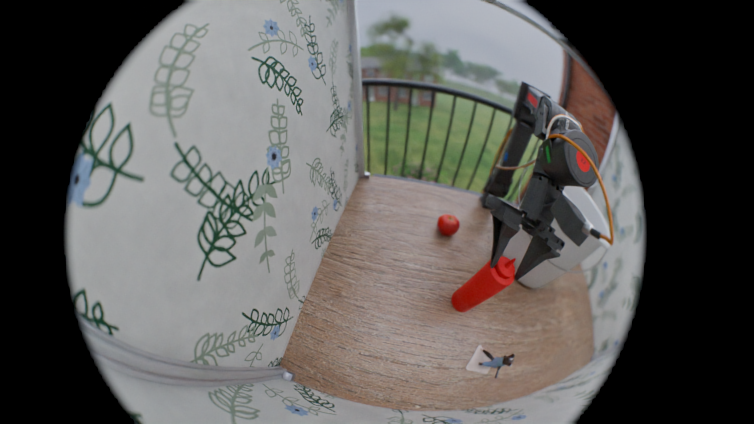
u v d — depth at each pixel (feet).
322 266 1.351
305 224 1.025
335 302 1.161
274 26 0.272
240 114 0.393
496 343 0.824
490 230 1.475
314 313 1.113
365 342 0.976
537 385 0.448
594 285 0.610
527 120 0.718
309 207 1.034
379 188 1.945
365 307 1.129
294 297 1.019
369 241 1.481
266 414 0.312
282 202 0.760
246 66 0.308
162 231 0.249
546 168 0.376
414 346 0.930
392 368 0.853
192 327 0.331
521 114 0.721
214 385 0.307
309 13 0.346
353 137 1.579
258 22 0.204
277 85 0.482
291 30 0.353
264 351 0.719
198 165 0.320
